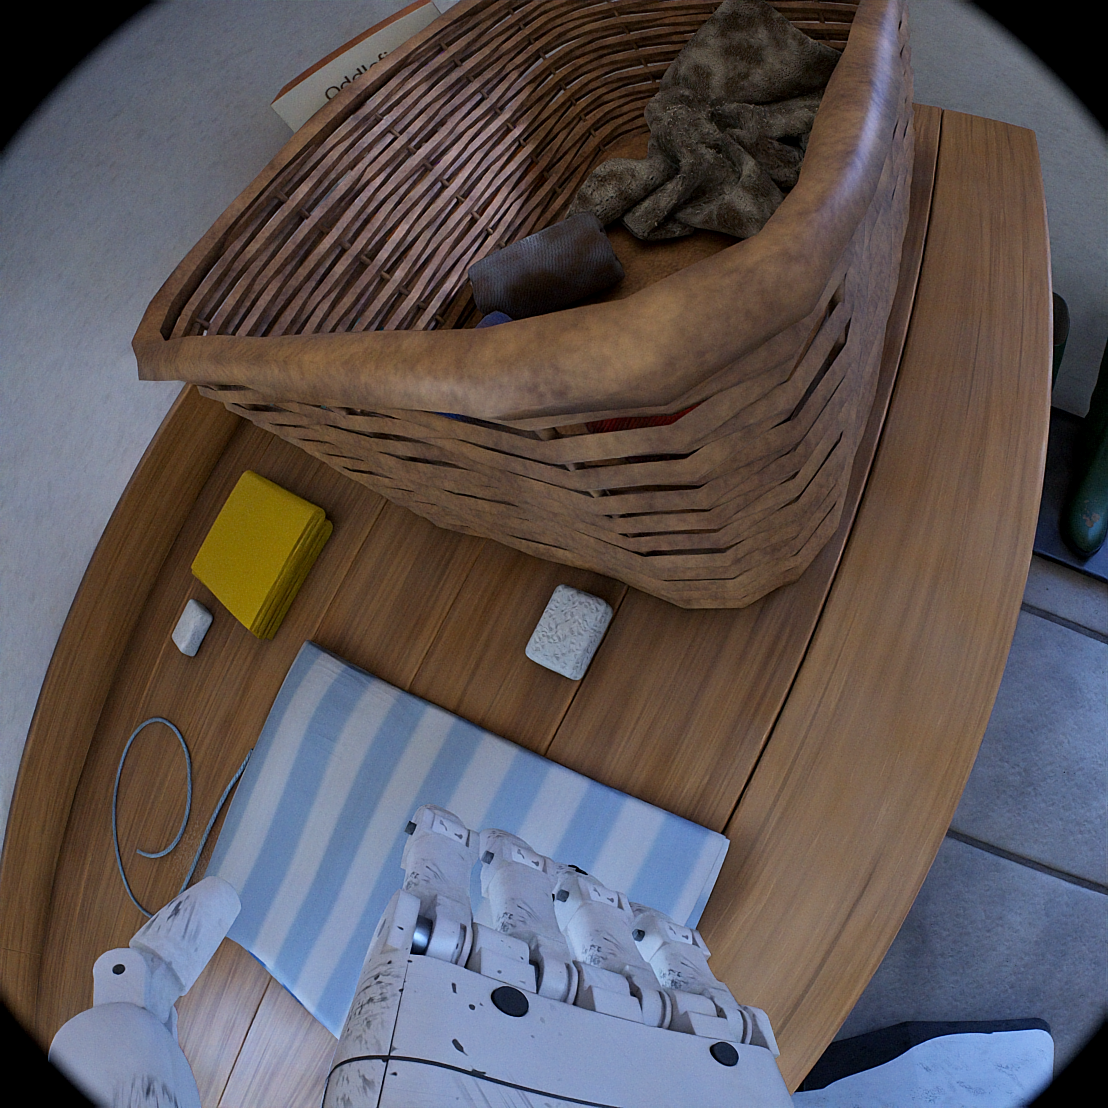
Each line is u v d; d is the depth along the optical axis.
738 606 0.269
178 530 0.517
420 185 0.342
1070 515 0.920
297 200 0.284
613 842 0.253
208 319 0.273
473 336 0.109
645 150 0.442
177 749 0.408
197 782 0.385
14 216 0.285
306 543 0.394
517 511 0.235
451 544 0.362
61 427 0.402
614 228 0.408
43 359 0.366
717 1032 0.089
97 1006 0.060
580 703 0.292
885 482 0.268
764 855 0.231
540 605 0.321
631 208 0.386
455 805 0.291
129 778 0.427
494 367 0.105
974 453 0.252
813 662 0.254
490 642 0.325
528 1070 0.064
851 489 0.275
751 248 0.091
